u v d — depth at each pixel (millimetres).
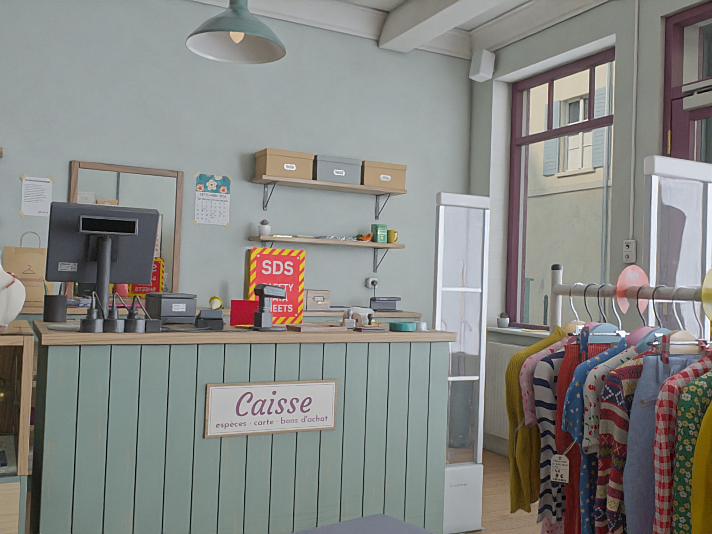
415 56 4944
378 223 4800
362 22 4693
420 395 2730
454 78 5093
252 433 2415
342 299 4673
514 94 4984
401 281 4879
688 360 1194
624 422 1164
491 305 4919
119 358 2225
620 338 1423
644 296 1315
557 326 1460
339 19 4626
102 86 3997
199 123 4247
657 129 3678
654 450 1076
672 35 3667
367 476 2622
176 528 2302
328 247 4629
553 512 1330
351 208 4708
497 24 4742
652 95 3716
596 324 1443
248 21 2572
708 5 3482
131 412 2240
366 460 2621
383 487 2653
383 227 4600
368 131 4770
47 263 2411
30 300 3585
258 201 4413
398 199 4873
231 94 4339
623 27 3912
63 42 3906
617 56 3941
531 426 1372
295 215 4525
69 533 2155
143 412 2257
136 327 2258
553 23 4398
